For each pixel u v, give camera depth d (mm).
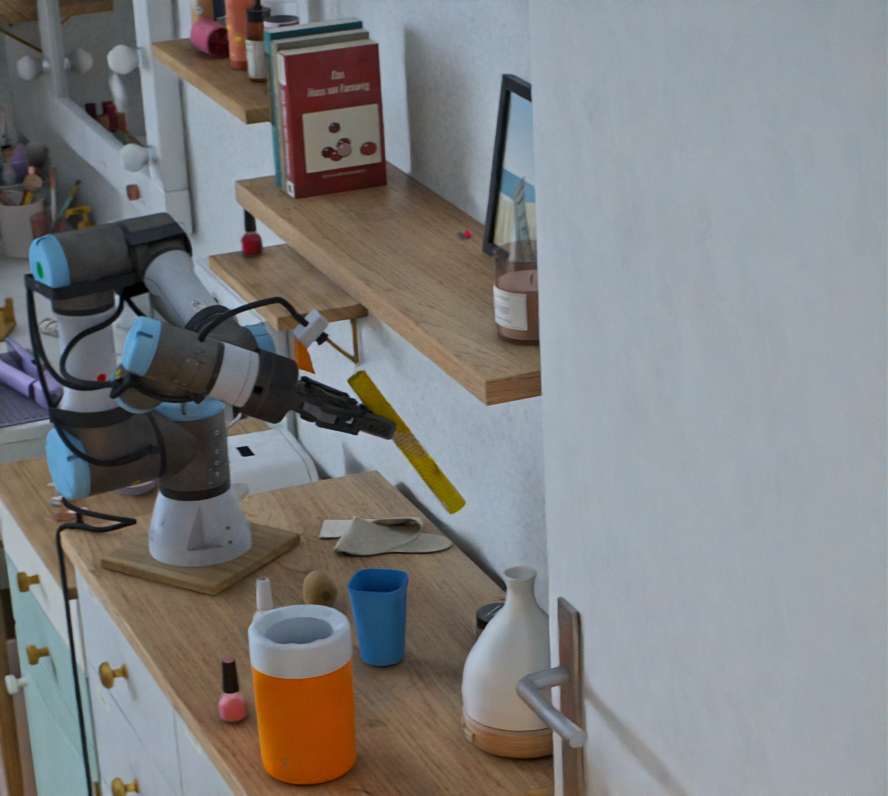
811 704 2045
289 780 2706
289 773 2702
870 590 1916
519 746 2731
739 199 1981
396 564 3209
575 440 2382
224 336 2922
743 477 2074
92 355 3036
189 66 3481
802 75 1851
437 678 2926
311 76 3060
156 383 2825
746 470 2066
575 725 2398
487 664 2719
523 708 2710
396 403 3423
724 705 2198
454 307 2733
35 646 3690
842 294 1863
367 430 2883
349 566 3209
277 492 3429
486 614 2986
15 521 3663
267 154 3726
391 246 2931
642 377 2215
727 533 2123
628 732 2409
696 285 2081
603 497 2349
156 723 3093
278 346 3814
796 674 2059
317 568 3206
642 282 2175
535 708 2436
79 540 3307
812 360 1925
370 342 3470
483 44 2889
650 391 2206
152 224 3032
